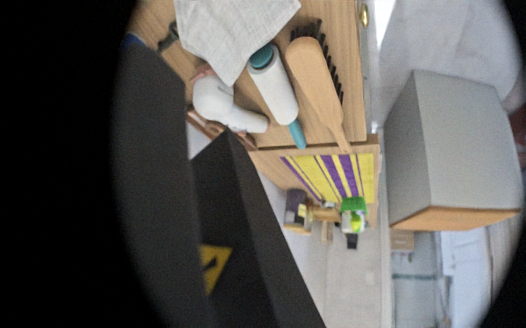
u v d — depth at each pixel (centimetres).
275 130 44.7
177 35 24.9
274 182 77.6
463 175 105.6
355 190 75.6
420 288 336.5
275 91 26.6
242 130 33.5
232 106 30.7
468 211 100.1
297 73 24.8
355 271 154.5
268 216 6.0
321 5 21.4
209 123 39.8
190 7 21.3
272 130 44.8
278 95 27.4
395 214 144.4
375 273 149.9
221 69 25.7
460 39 108.9
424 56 123.1
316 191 82.0
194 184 5.5
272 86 25.8
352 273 154.5
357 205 79.5
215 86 26.8
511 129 152.0
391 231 346.9
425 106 121.3
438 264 274.1
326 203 89.9
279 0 19.9
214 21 22.7
